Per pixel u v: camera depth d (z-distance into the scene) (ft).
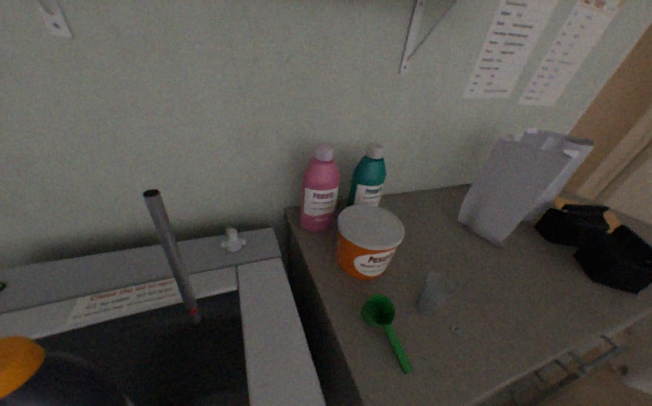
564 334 1.517
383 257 1.584
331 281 1.670
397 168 2.638
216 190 2.020
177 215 2.015
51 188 1.609
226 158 1.905
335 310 1.486
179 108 1.609
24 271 1.463
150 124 1.600
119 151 1.622
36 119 1.409
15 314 1.242
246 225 2.327
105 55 1.360
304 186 1.892
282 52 1.647
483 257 2.035
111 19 1.299
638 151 5.030
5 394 0.487
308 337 2.225
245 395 2.473
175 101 1.580
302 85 1.812
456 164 2.967
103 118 1.501
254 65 1.630
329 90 1.906
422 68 2.092
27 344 0.518
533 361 1.355
